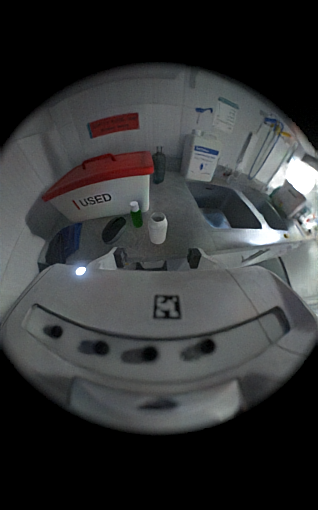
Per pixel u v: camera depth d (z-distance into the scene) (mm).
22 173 116
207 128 288
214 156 349
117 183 219
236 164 415
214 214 624
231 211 559
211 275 53
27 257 196
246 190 527
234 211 531
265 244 287
